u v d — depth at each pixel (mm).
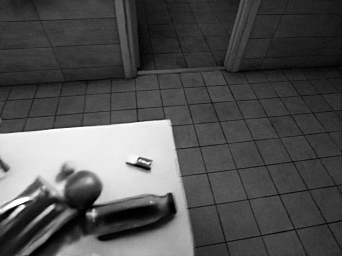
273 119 1706
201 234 1159
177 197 467
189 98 1810
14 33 1492
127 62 1805
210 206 1256
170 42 2340
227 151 1499
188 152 1480
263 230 1184
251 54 1947
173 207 411
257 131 1622
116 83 1886
